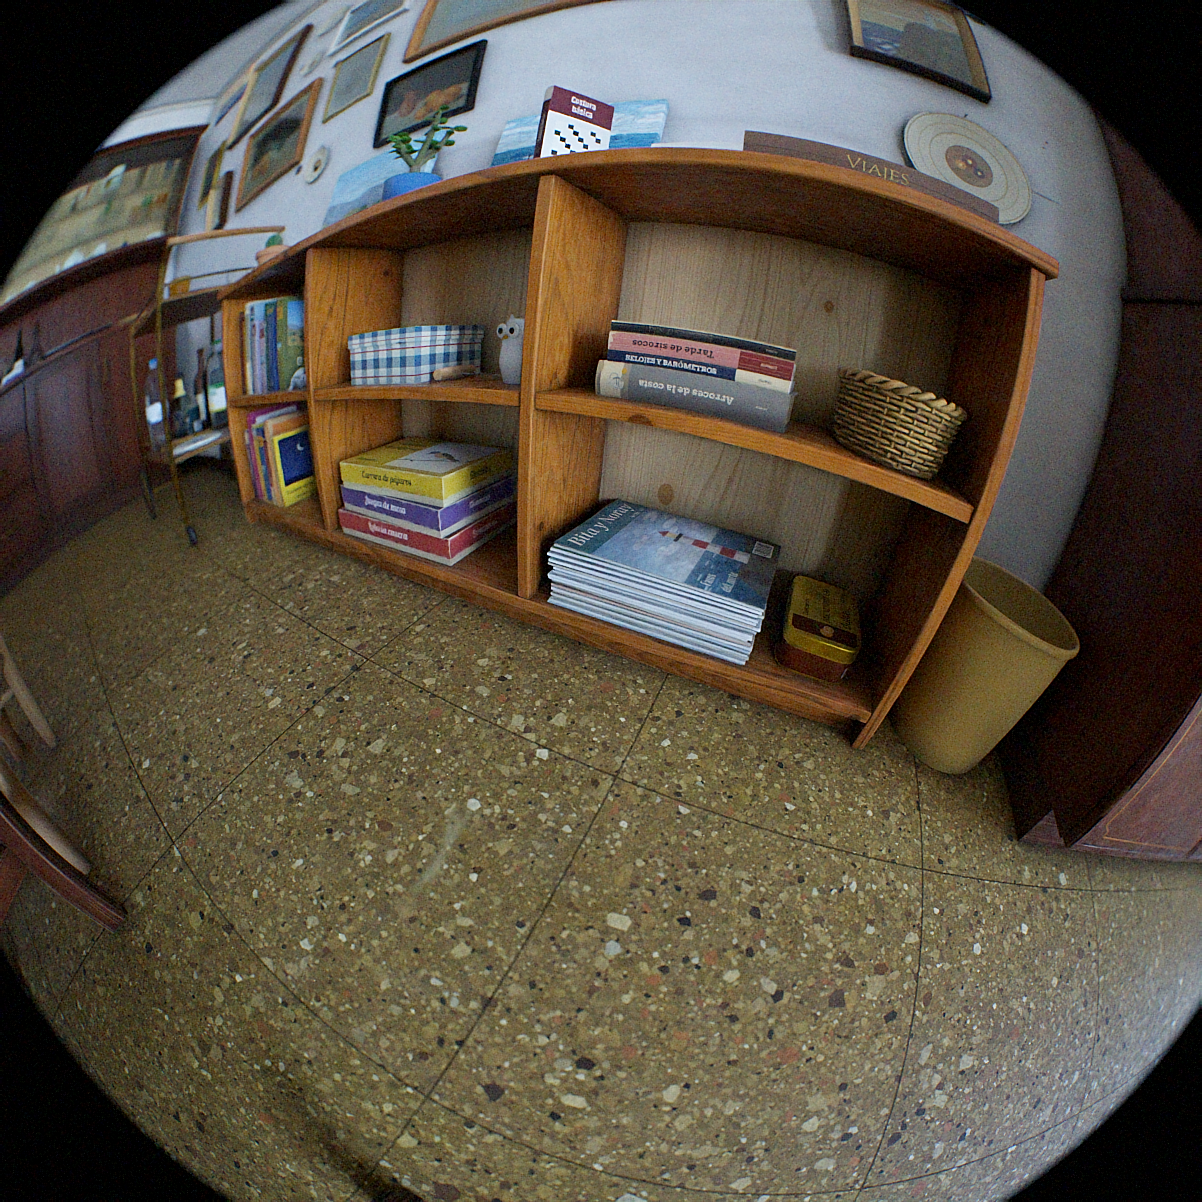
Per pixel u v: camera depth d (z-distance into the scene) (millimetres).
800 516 640
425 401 785
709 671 571
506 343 505
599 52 279
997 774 496
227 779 371
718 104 320
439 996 259
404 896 331
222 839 310
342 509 728
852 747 544
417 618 678
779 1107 184
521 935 323
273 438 747
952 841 409
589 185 339
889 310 424
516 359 511
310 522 786
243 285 504
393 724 500
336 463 709
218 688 477
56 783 212
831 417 544
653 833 428
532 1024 253
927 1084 161
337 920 290
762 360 393
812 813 456
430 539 671
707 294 514
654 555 582
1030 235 241
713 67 266
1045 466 430
